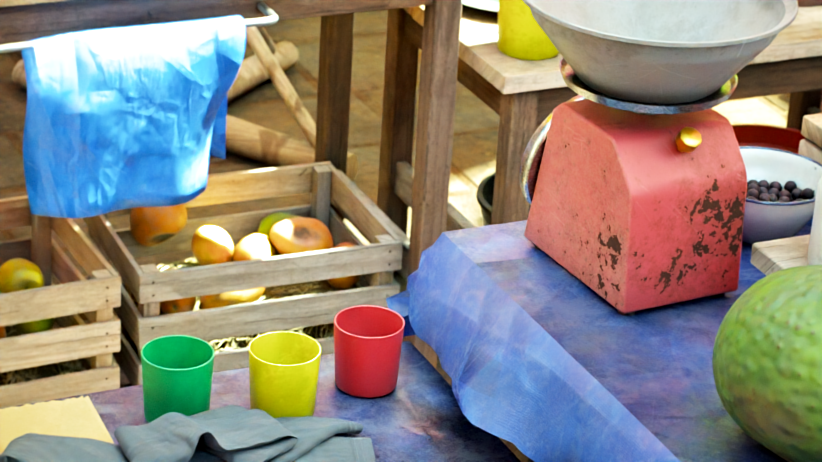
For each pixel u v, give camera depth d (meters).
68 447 2.260
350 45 4.164
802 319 2.038
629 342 2.309
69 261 3.983
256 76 5.092
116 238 3.894
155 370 2.316
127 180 3.498
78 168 3.451
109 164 3.469
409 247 3.951
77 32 3.440
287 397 2.347
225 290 3.851
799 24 4.062
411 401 2.426
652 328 2.337
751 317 2.075
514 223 2.532
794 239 2.335
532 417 2.296
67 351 3.783
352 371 2.412
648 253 2.329
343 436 2.356
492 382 2.338
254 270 3.857
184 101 3.503
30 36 3.485
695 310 2.377
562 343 2.297
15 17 3.463
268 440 2.283
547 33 2.290
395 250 3.946
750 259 2.487
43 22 3.484
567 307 2.365
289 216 4.146
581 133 2.353
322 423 2.334
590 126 2.338
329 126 4.213
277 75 4.718
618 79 2.272
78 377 3.811
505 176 3.883
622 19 2.425
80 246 3.900
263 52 4.718
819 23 4.072
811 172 2.560
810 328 2.030
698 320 2.358
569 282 2.415
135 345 4.070
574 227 2.393
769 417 2.055
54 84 3.405
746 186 2.361
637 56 2.228
